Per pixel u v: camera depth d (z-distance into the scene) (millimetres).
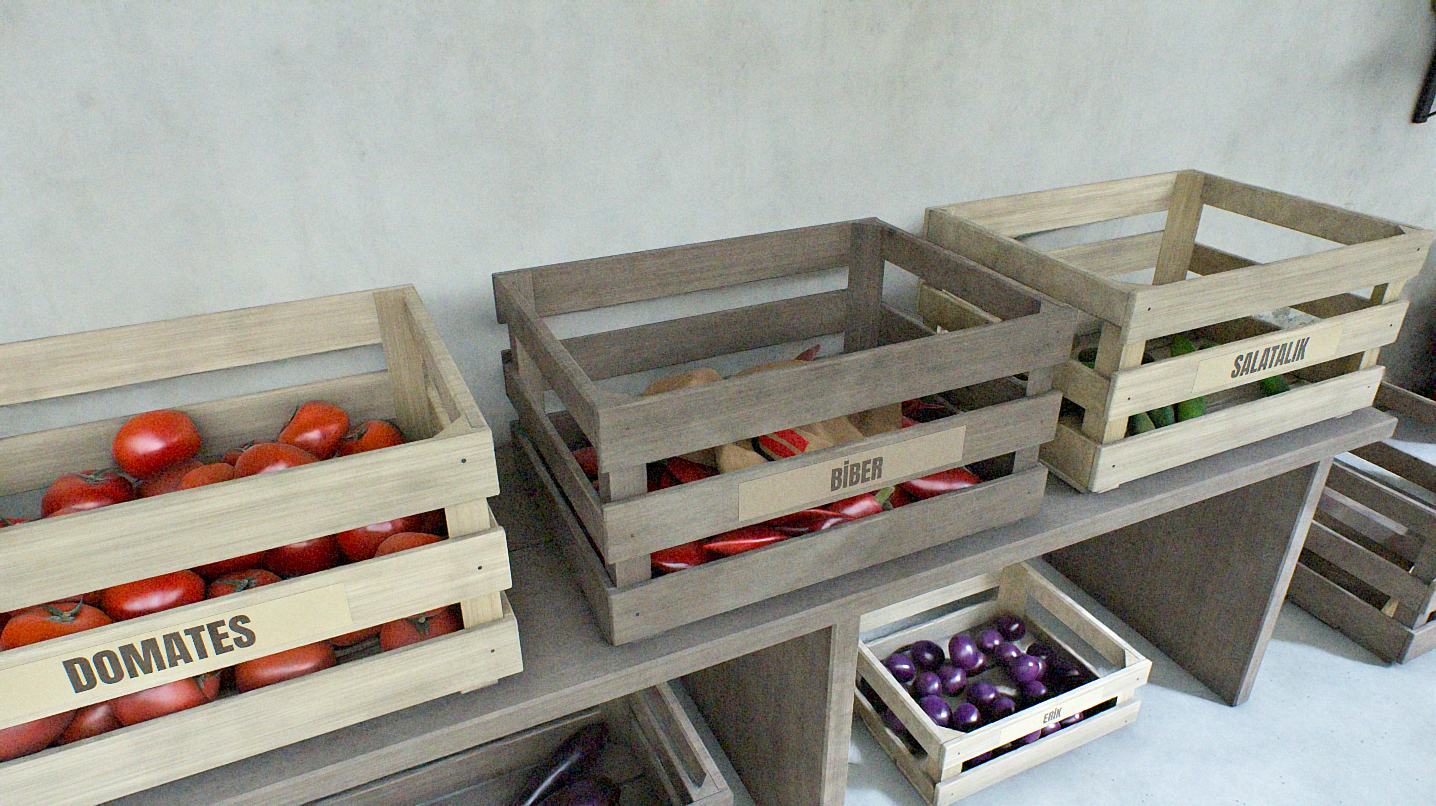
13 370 790
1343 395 1116
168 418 812
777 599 850
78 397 905
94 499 775
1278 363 1028
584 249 1066
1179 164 1423
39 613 614
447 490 653
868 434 951
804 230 1065
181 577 666
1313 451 1096
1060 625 1485
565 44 962
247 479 593
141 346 824
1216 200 1276
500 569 700
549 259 1053
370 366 1016
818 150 1142
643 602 769
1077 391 972
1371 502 1377
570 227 1047
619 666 774
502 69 945
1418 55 1558
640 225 1083
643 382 1175
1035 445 915
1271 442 1100
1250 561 1253
